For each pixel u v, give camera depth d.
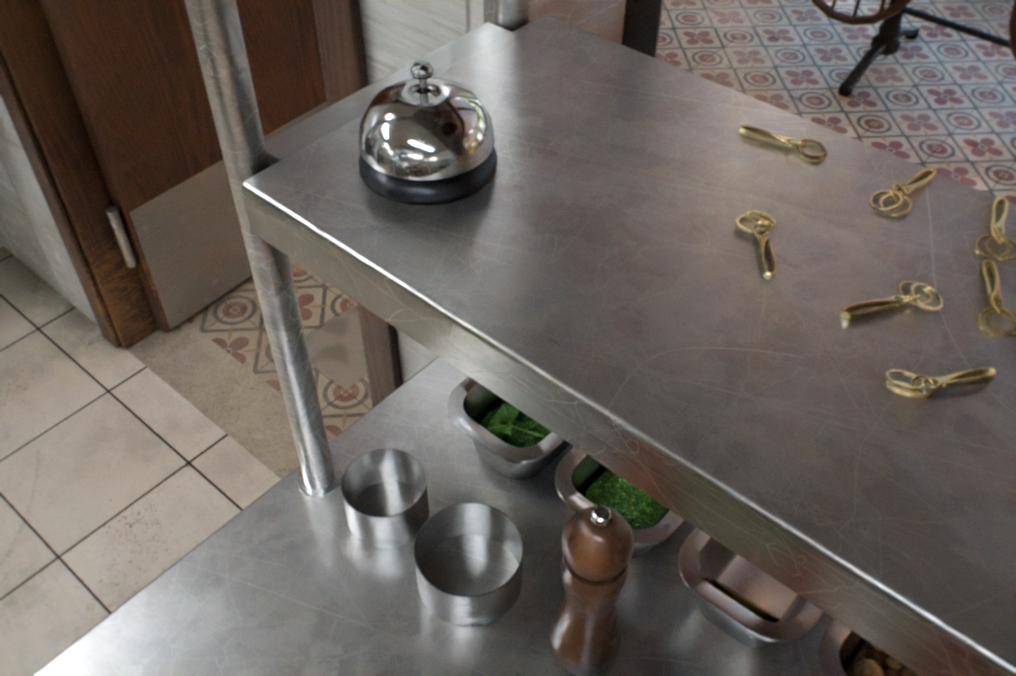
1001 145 2.793
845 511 0.404
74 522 1.854
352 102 0.640
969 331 0.482
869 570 0.384
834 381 0.457
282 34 2.070
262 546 0.782
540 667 0.710
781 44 3.215
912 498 0.409
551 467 0.841
